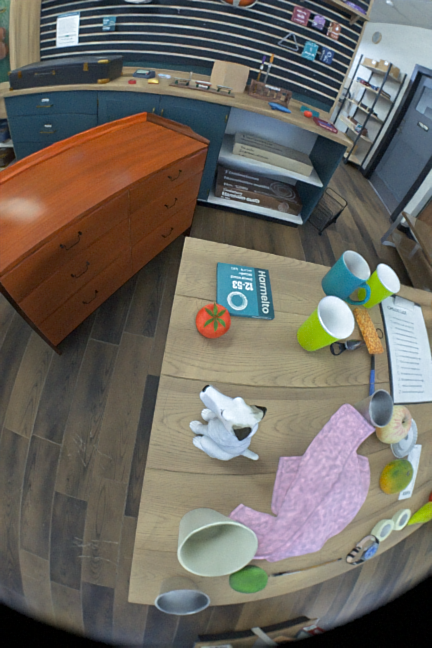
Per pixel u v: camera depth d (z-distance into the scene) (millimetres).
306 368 393
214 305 397
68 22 1048
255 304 449
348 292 460
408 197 2195
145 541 178
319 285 521
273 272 521
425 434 292
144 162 934
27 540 361
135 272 1272
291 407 345
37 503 541
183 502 232
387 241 2106
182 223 1416
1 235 599
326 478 229
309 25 993
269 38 1145
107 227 852
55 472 679
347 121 3171
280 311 463
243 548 141
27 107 1207
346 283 446
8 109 1195
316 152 1680
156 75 1433
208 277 485
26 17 829
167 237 1351
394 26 1637
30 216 664
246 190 1749
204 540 185
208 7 1015
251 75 1394
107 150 963
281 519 199
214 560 133
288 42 1139
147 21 1115
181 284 465
